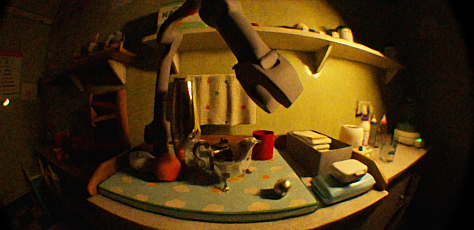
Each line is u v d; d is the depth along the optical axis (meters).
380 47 0.630
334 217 0.203
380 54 0.458
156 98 0.450
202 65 0.699
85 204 0.475
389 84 0.655
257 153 0.496
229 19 0.227
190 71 0.704
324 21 0.645
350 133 0.471
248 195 0.296
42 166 0.470
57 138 0.583
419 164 0.309
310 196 0.261
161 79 0.434
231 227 0.231
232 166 0.323
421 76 0.487
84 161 0.540
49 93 0.763
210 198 0.287
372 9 0.592
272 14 0.658
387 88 0.659
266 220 0.239
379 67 0.644
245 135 0.700
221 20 0.232
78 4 0.655
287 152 0.636
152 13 0.673
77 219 0.494
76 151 0.541
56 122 0.788
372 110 0.631
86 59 0.508
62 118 0.776
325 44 0.527
